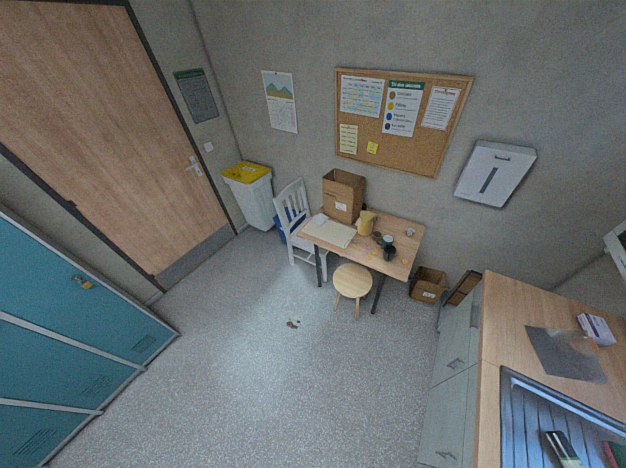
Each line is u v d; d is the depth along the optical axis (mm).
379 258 1514
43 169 1235
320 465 1299
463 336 1246
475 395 893
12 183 1159
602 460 697
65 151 1284
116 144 1470
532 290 1141
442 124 1251
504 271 1674
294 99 1633
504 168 1146
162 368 1676
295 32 1342
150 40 1443
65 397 1255
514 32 922
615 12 781
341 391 1561
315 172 2001
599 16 801
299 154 1959
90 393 1367
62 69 1177
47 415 1209
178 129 1769
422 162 1448
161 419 1457
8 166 1131
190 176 1985
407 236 1670
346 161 1756
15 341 1004
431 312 1986
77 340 1221
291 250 2203
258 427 1424
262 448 1353
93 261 1573
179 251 2140
